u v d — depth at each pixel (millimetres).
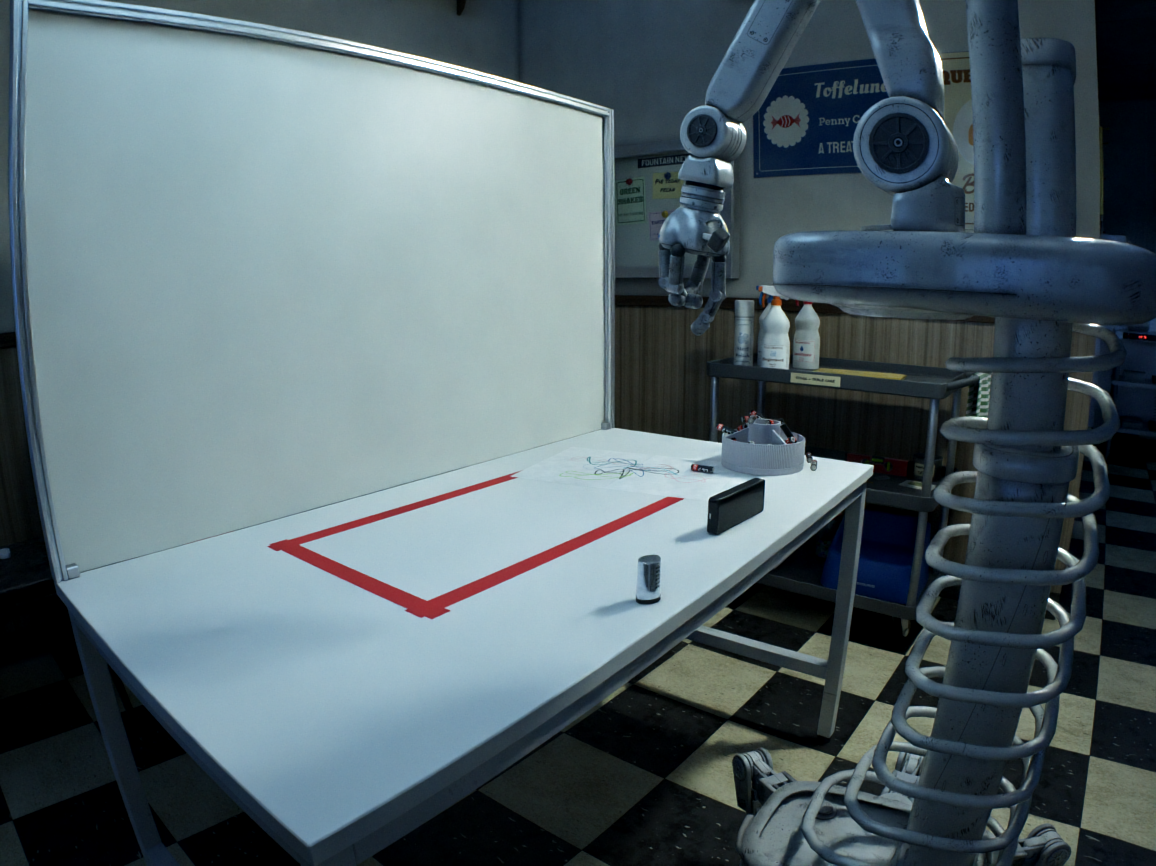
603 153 1832
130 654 739
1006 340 704
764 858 951
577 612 882
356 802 531
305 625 839
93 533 973
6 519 1898
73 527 947
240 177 1094
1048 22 1866
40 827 1253
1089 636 2027
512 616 873
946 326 2306
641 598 900
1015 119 569
